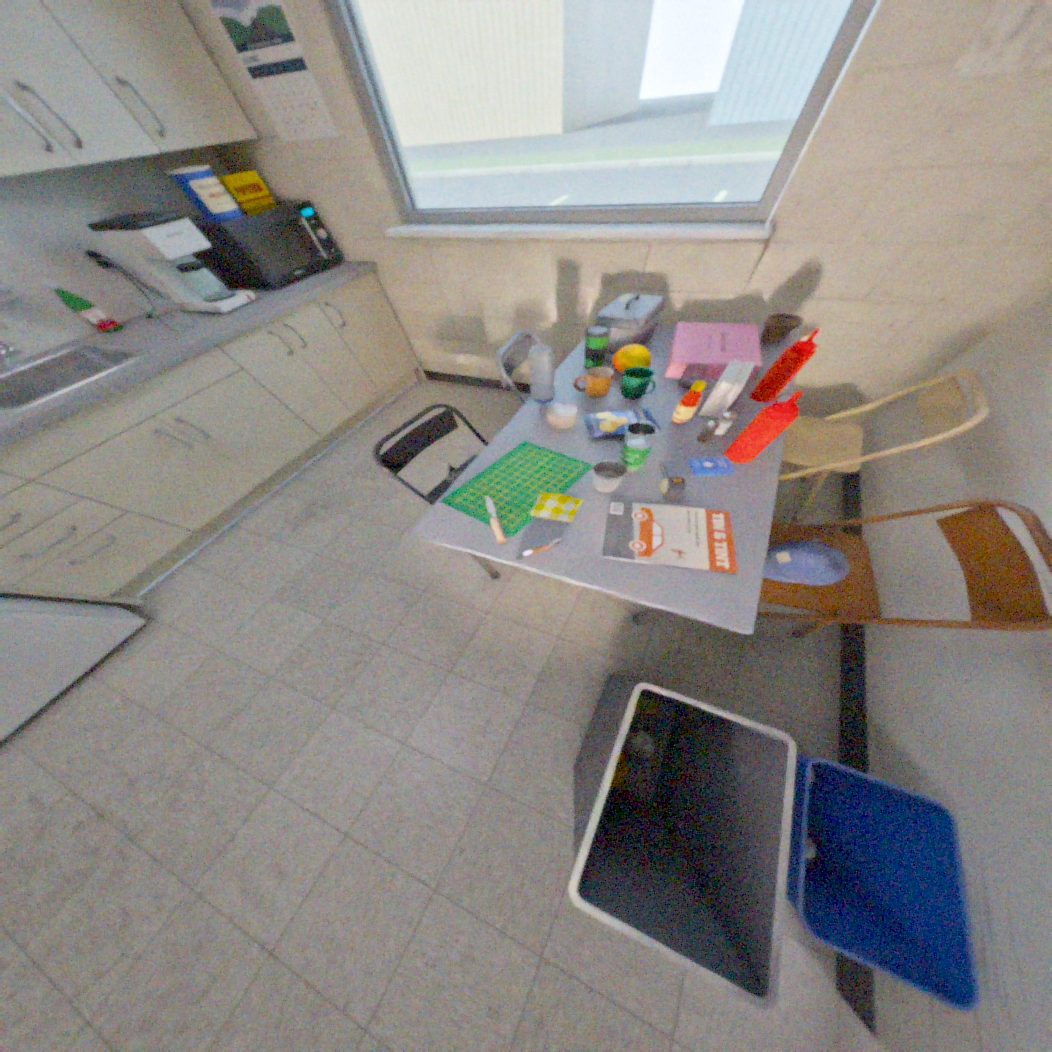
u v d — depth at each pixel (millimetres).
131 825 1033
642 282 1429
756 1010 747
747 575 683
